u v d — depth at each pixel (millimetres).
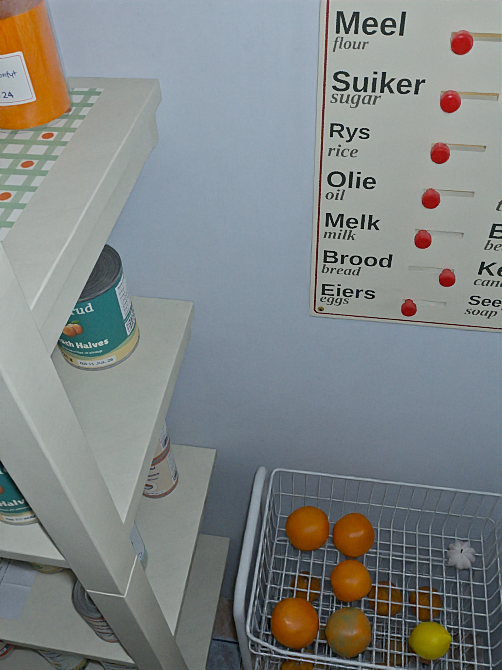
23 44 487
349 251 693
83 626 895
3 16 474
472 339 791
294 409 966
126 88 585
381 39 518
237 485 1177
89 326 692
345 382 897
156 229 741
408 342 814
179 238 746
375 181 621
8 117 525
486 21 494
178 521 999
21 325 379
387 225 658
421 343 812
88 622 835
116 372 744
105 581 608
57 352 769
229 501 1232
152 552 966
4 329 360
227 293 802
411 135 578
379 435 981
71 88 590
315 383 910
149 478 980
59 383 439
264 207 692
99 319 690
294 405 958
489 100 542
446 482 1052
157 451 934
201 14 547
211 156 654
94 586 626
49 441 431
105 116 551
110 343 723
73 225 447
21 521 611
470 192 622
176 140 647
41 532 611
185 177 679
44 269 416
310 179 656
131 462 660
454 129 567
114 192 536
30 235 441
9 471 460
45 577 946
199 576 1300
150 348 767
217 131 631
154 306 815
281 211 692
